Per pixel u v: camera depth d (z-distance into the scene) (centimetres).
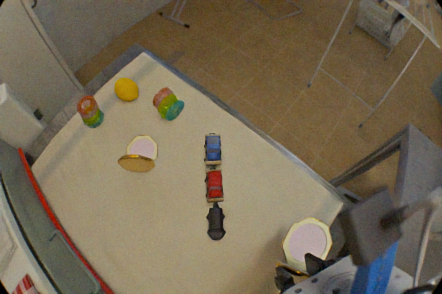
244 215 45.8
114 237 43.4
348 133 145.0
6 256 21.8
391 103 156.4
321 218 45.2
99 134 52.5
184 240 43.7
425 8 265.5
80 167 49.3
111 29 170.4
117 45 177.3
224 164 49.9
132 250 42.6
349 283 14.2
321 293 14.6
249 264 41.8
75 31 140.3
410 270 37.7
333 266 18.0
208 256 42.5
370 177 132.7
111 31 172.0
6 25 52.1
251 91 156.6
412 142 52.1
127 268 40.9
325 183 48.5
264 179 48.8
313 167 136.1
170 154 50.7
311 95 156.2
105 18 156.5
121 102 56.1
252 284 40.2
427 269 36.6
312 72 164.6
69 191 46.9
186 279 40.6
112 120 54.0
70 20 129.0
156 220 45.2
